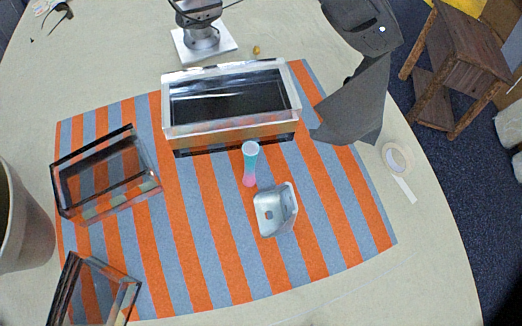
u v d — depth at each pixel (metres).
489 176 1.415
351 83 0.470
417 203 0.537
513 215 1.240
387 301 0.433
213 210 0.537
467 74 1.128
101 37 0.813
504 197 1.321
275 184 0.565
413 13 2.327
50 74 0.738
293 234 0.512
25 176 0.561
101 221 0.516
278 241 0.506
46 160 0.586
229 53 0.755
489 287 1.015
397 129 0.635
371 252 0.487
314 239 0.506
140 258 0.483
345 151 0.602
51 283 0.435
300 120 0.642
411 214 0.525
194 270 0.476
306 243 0.503
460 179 1.420
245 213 0.535
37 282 0.430
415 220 0.517
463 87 1.209
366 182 0.564
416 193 0.549
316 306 0.441
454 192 1.378
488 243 1.174
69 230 0.500
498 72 0.957
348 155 0.597
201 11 0.652
